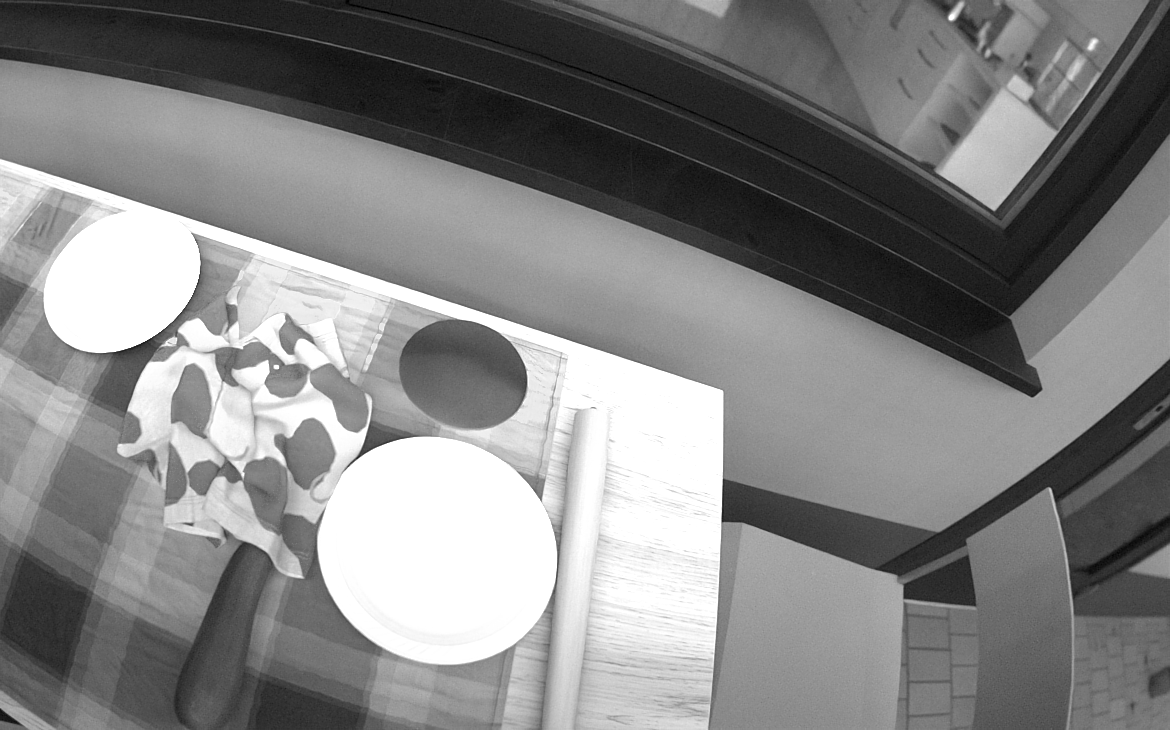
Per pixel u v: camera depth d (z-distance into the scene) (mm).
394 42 666
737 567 951
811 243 727
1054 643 639
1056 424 880
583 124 713
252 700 423
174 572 459
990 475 1021
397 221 762
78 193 637
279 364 597
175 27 612
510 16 646
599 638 563
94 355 538
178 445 506
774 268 687
